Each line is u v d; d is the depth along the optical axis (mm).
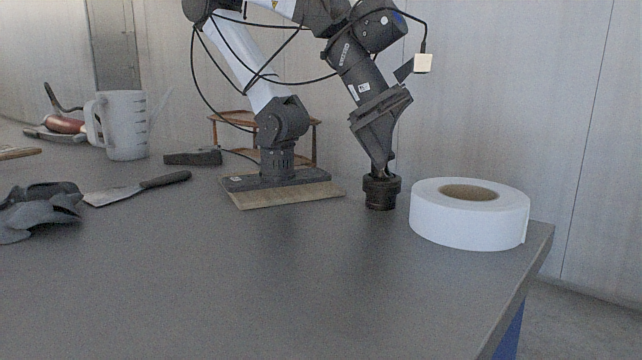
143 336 338
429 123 2252
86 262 462
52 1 5252
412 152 2357
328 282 423
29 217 526
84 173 830
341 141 2676
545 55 1827
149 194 701
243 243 513
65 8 5039
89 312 370
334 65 601
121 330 345
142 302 386
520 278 434
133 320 359
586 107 1768
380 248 502
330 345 329
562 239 1938
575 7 1720
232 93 3296
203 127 3657
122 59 4367
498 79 1975
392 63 2322
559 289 1963
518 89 1927
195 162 897
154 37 3871
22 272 439
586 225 1861
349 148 2645
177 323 355
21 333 340
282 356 316
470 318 365
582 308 1811
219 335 340
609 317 1748
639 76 1631
